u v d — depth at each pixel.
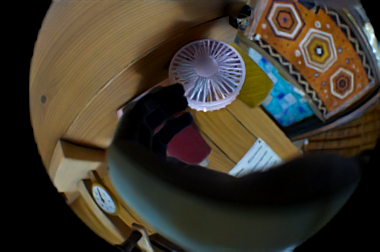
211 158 0.337
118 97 0.142
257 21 1.241
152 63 0.157
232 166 0.329
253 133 0.384
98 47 0.074
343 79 0.635
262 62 1.987
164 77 0.204
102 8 0.051
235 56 0.178
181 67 0.169
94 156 0.125
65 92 0.056
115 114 0.156
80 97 0.081
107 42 0.081
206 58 0.169
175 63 0.178
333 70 0.735
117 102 0.146
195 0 0.124
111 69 0.106
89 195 0.069
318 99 1.095
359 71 0.361
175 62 0.171
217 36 0.232
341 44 0.496
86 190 0.072
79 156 0.082
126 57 0.114
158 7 0.098
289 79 1.464
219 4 0.158
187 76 0.162
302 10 0.695
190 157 0.238
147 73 0.163
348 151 1.137
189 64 0.169
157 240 0.079
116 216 0.083
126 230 0.060
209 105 0.146
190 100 0.148
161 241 0.082
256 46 1.507
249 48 2.018
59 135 0.052
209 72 0.161
